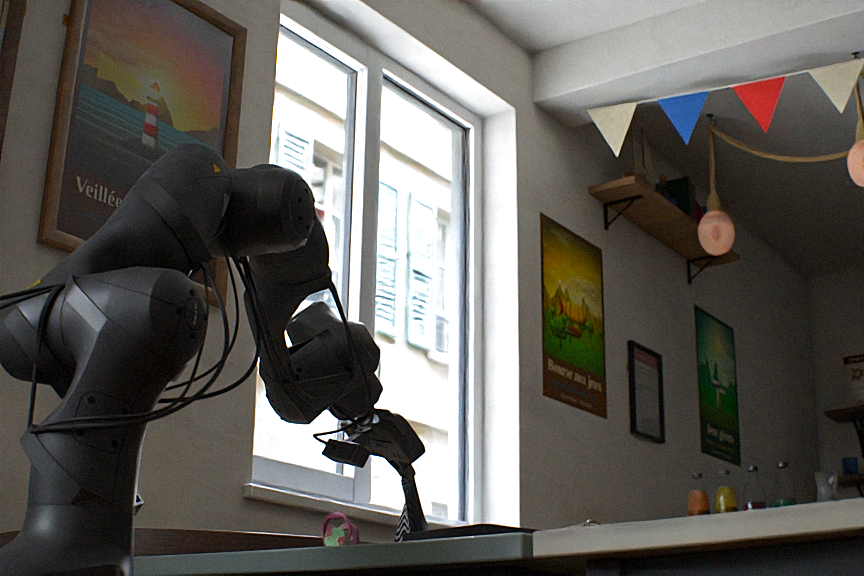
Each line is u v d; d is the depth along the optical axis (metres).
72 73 2.387
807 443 5.791
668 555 1.196
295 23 3.235
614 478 4.048
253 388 2.703
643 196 4.278
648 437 4.276
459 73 3.709
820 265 6.067
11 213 2.232
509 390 3.655
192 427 2.527
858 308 6.011
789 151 4.795
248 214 1.476
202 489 2.517
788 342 5.796
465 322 3.750
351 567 1.356
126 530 1.174
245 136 2.830
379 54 3.571
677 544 1.141
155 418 1.173
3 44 2.261
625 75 3.855
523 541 1.241
